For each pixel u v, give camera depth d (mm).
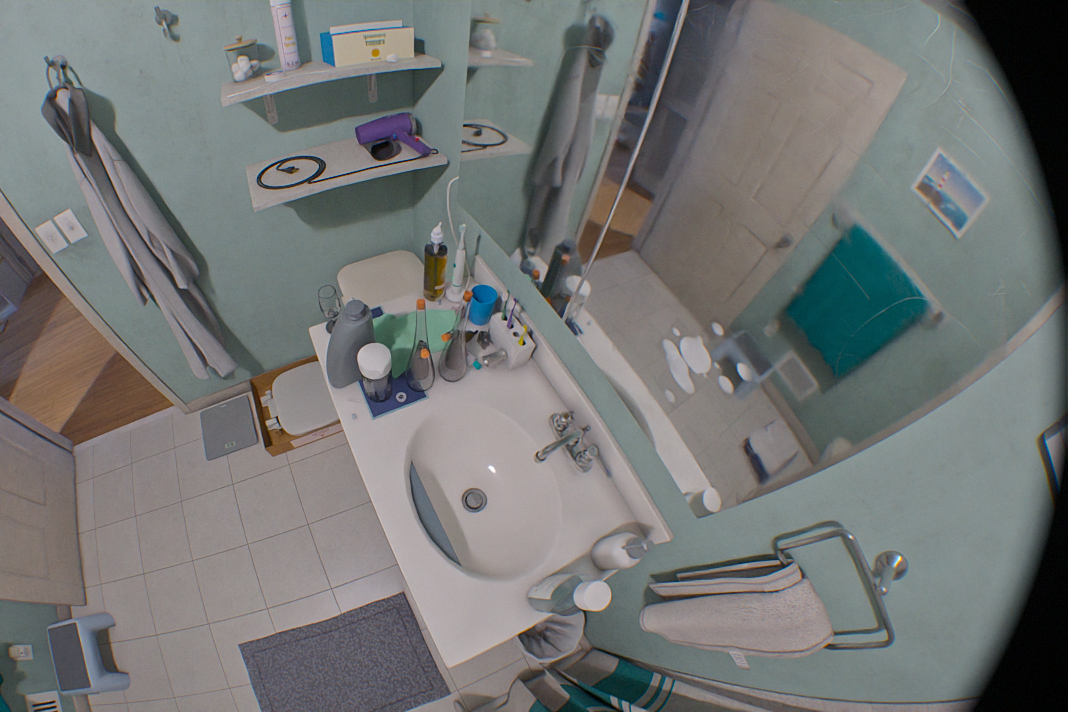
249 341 1604
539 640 1087
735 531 438
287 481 1608
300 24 695
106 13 444
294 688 1085
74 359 2016
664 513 616
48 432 1471
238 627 1225
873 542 197
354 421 850
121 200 777
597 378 733
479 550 786
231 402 1809
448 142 940
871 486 208
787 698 279
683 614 459
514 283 927
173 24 554
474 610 616
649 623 531
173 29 564
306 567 1393
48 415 1762
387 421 849
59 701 753
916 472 150
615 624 890
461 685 1109
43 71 456
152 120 725
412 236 1517
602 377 715
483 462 918
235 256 1227
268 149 967
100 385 1895
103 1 417
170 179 888
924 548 124
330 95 904
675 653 616
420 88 937
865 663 161
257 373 1808
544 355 880
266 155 980
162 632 1168
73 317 2251
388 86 944
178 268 1018
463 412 891
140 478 1579
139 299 1042
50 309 2329
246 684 1085
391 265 1456
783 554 313
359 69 700
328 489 1591
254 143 931
